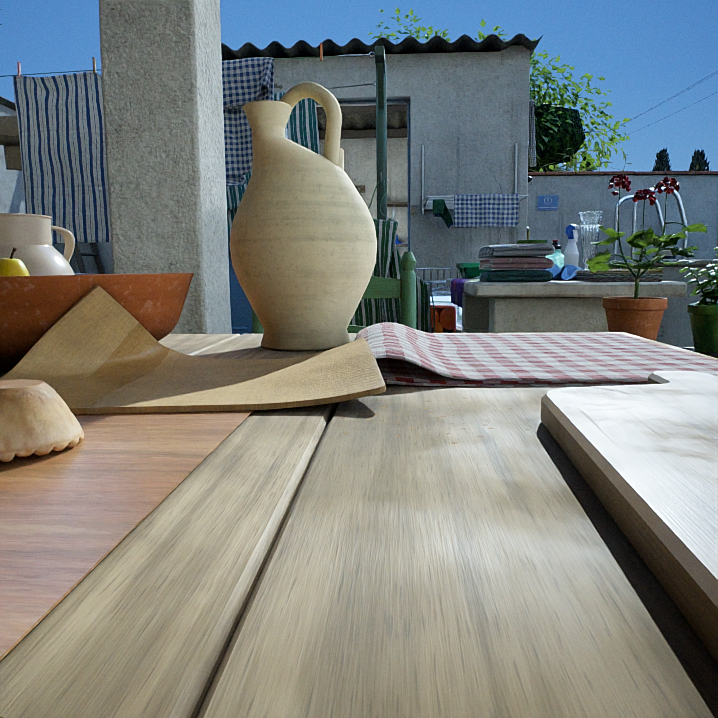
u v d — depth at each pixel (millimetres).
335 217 639
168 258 1510
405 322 1279
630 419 286
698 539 158
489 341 718
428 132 4013
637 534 183
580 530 207
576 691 126
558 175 5901
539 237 6004
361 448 307
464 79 3948
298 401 387
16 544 195
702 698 123
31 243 750
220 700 125
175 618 156
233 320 4228
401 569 181
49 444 288
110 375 507
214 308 1599
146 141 1469
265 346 700
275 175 645
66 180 2663
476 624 152
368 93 3999
